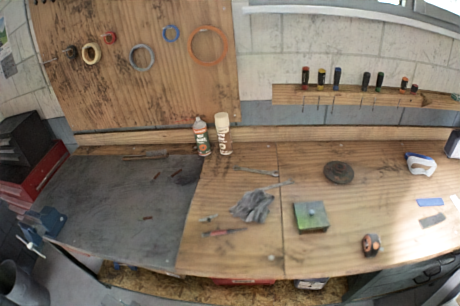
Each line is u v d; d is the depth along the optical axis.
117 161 1.074
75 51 0.826
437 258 0.697
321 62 0.871
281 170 0.948
